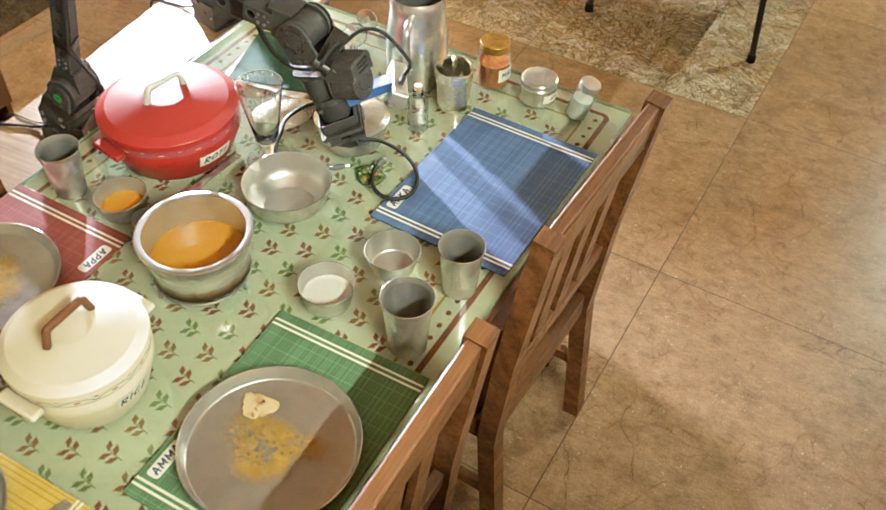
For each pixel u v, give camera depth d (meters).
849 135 2.949
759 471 2.092
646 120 1.477
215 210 1.460
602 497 2.039
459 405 1.271
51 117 1.815
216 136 1.571
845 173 2.819
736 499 2.042
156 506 1.179
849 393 2.248
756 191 2.753
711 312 2.419
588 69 3.171
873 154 2.886
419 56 1.742
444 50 1.768
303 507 1.182
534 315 1.395
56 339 1.202
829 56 3.259
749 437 2.155
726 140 2.918
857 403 2.227
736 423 2.181
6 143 1.894
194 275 1.329
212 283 1.367
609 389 2.242
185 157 1.554
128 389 1.222
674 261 2.545
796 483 2.073
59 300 1.256
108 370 1.186
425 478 1.288
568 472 2.081
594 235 1.619
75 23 1.666
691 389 2.247
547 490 2.048
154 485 1.200
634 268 2.523
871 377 2.283
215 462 1.225
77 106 1.821
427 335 1.335
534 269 1.314
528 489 2.049
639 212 2.679
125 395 1.224
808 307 2.438
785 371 2.290
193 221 1.474
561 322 1.838
